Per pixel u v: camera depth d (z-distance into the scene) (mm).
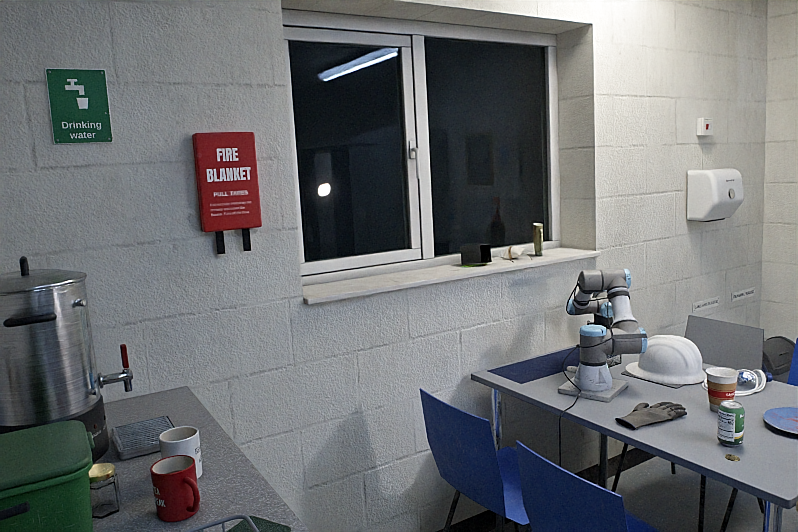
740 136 3259
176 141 1779
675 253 3056
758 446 1646
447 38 2503
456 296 2366
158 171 1762
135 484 1256
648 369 2206
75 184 1653
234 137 1824
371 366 2200
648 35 2795
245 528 1021
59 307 1256
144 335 1787
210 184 1802
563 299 2672
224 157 1815
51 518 904
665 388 2113
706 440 1704
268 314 1979
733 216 3295
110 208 1705
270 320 1985
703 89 3049
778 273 3421
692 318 2783
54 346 1251
